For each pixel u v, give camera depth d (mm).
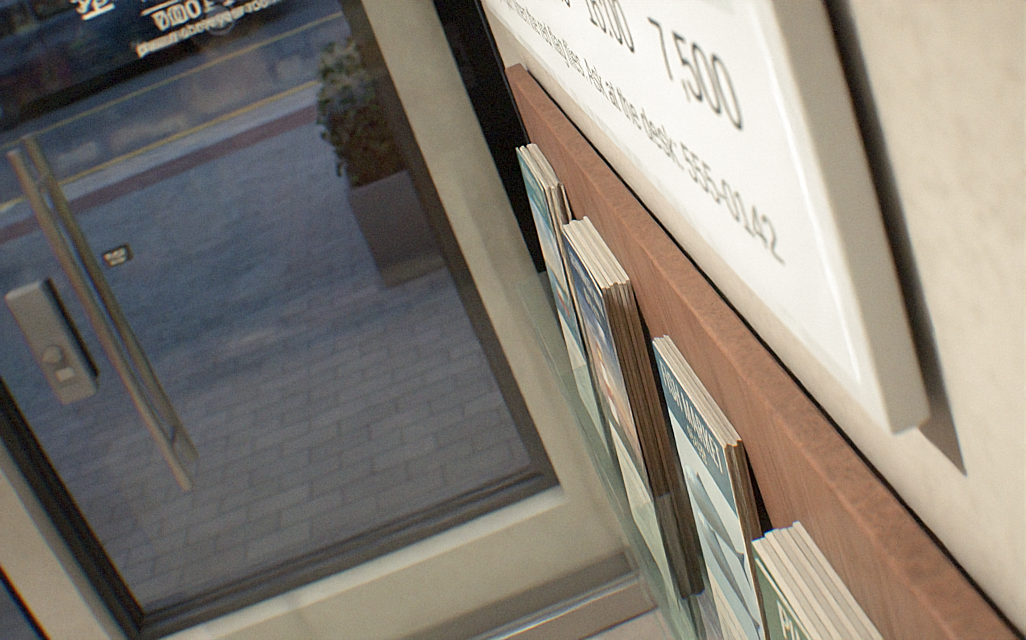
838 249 225
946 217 203
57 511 2219
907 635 281
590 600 2321
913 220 219
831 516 318
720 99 268
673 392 498
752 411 379
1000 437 215
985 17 161
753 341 390
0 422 2149
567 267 752
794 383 359
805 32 212
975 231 193
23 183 1809
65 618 2202
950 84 181
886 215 233
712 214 328
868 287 228
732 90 255
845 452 318
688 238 468
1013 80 160
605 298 582
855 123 219
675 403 501
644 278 522
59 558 2181
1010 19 155
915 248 224
